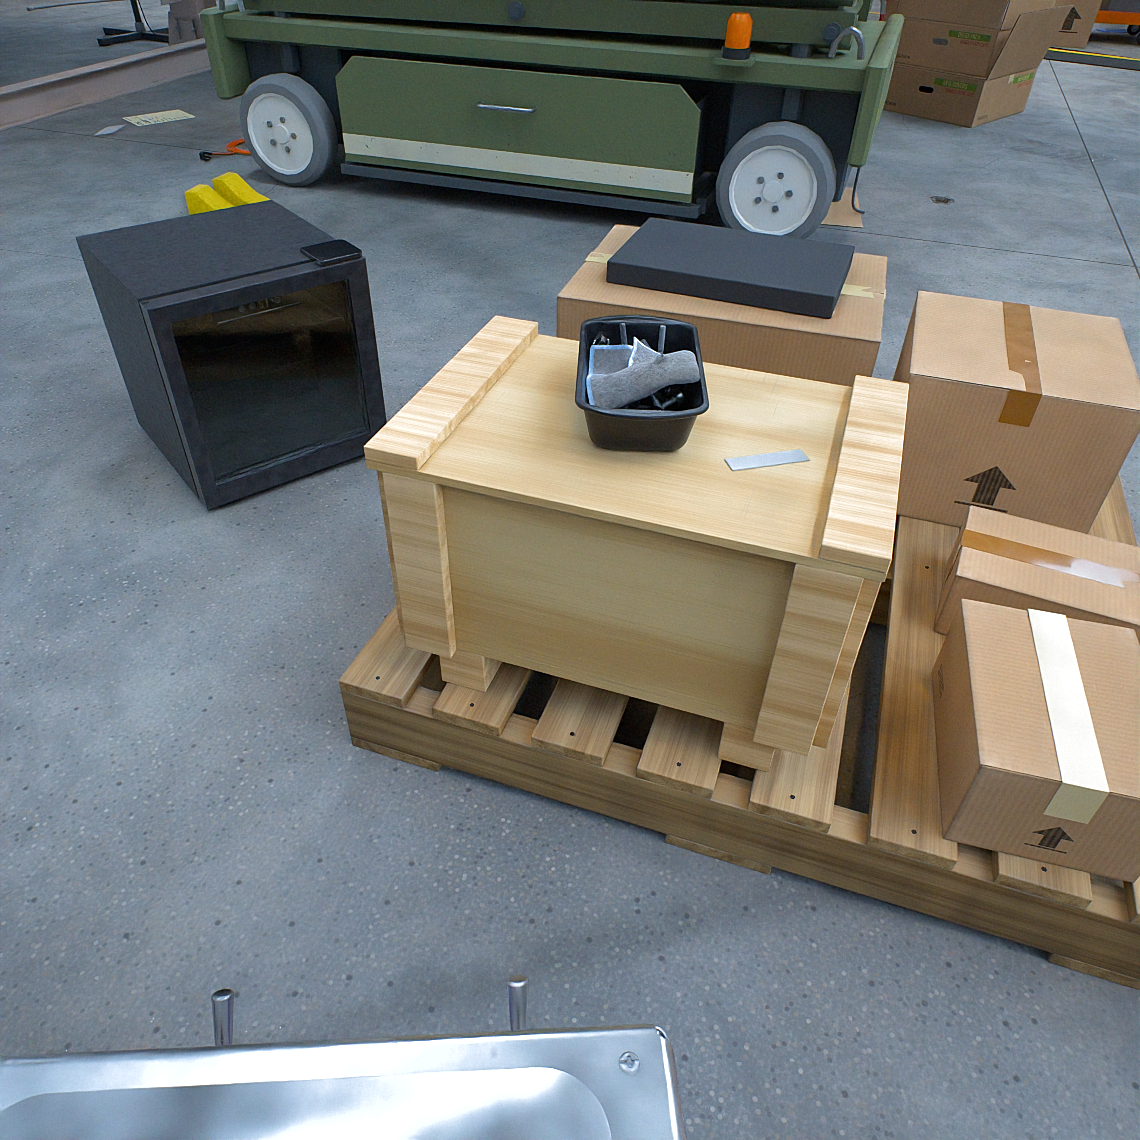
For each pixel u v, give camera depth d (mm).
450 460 1034
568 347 1272
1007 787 998
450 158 3266
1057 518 1510
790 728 1065
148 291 1592
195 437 1720
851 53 2868
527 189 3240
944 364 1469
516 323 1288
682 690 1118
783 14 2733
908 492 1575
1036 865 1058
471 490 1005
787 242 1625
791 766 1167
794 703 1038
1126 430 1384
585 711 1236
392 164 3359
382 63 3139
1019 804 1010
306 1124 230
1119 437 1394
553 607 1105
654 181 3068
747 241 1626
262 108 3400
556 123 3062
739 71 2829
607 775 1194
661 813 1205
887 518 925
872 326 1440
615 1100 236
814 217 2954
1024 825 1029
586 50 2943
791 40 2767
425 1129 229
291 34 3246
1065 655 1124
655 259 1548
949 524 1587
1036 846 1046
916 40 4538
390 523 1084
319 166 3464
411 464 1012
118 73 4772
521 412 1124
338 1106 233
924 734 1213
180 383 1646
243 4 3227
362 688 1265
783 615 963
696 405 1040
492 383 1174
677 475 1017
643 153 3025
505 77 3026
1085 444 1419
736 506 971
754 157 2914
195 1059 242
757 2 3363
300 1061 242
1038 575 1295
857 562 888
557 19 2956
